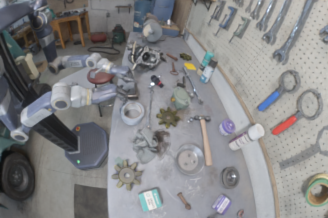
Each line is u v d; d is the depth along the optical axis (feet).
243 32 1.581
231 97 2.152
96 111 4.917
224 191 1.254
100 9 7.450
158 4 4.499
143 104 2.007
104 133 3.598
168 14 4.963
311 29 0.366
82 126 3.559
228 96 2.243
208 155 1.523
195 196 1.202
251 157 1.516
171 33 4.808
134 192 1.151
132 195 1.123
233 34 1.737
